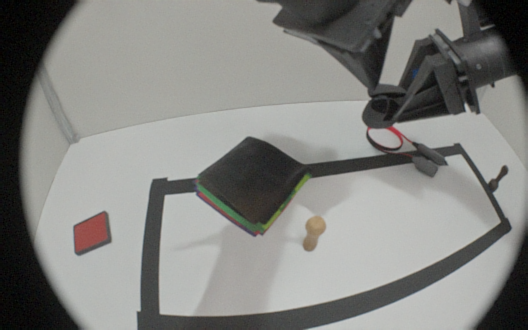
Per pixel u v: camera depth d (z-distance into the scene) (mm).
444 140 442
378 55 190
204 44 376
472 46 148
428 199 334
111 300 210
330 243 291
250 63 424
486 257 242
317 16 128
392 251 277
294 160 369
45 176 315
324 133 441
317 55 432
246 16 351
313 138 431
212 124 458
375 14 108
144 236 287
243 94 473
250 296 242
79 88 352
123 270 246
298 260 276
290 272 265
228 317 222
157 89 419
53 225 270
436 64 169
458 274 235
